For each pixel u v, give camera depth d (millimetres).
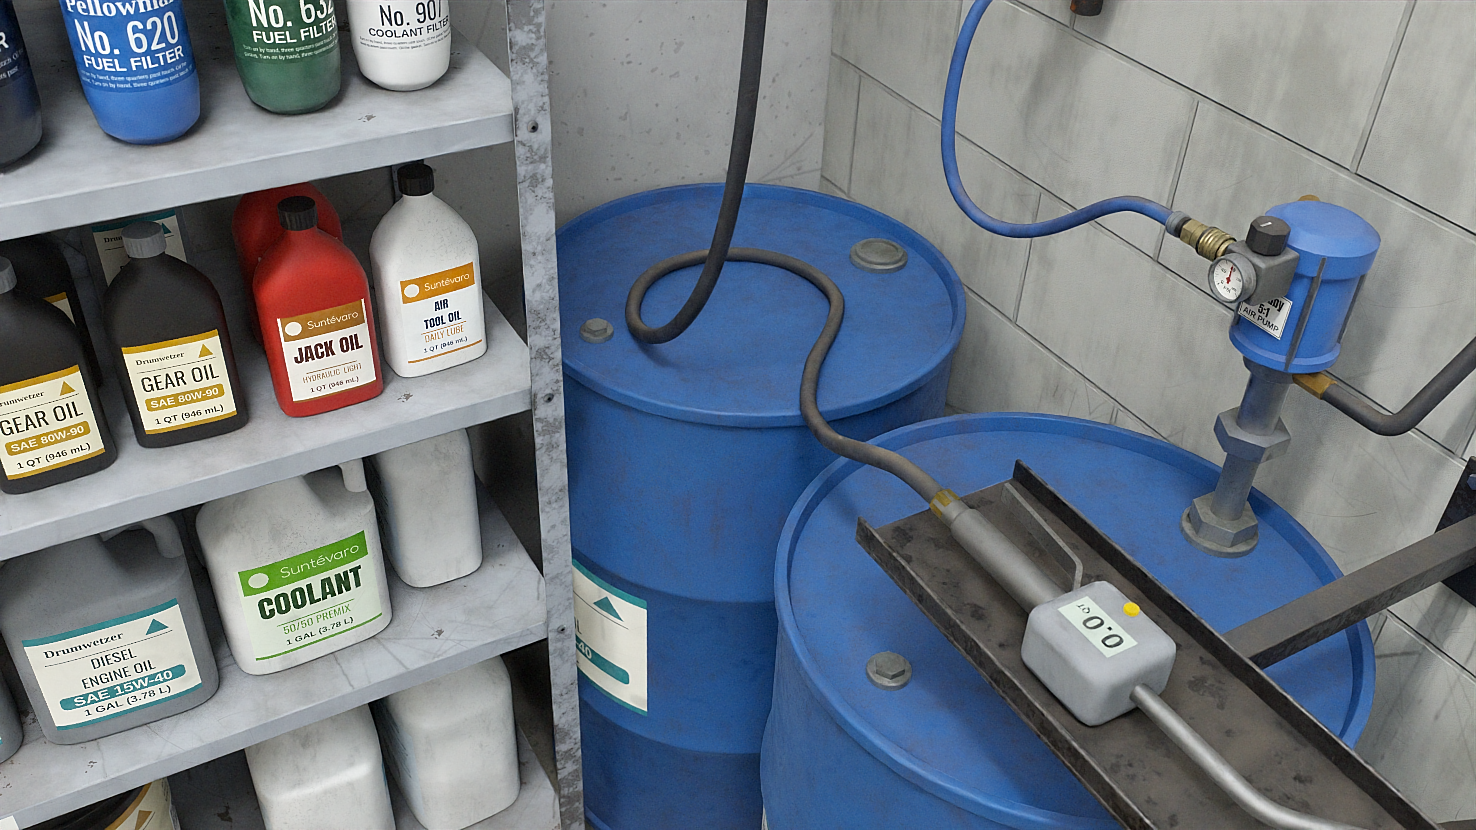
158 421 1323
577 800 1901
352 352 1377
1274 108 1337
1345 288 1176
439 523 1654
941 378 1665
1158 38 1444
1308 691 1229
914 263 1823
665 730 1856
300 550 1502
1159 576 1344
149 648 1455
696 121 1955
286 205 1290
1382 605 1164
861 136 1996
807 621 1272
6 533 1237
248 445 1354
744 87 1231
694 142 1973
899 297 1750
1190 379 1542
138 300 1247
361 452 1390
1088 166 1592
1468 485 1256
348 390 1400
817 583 1314
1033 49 1619
